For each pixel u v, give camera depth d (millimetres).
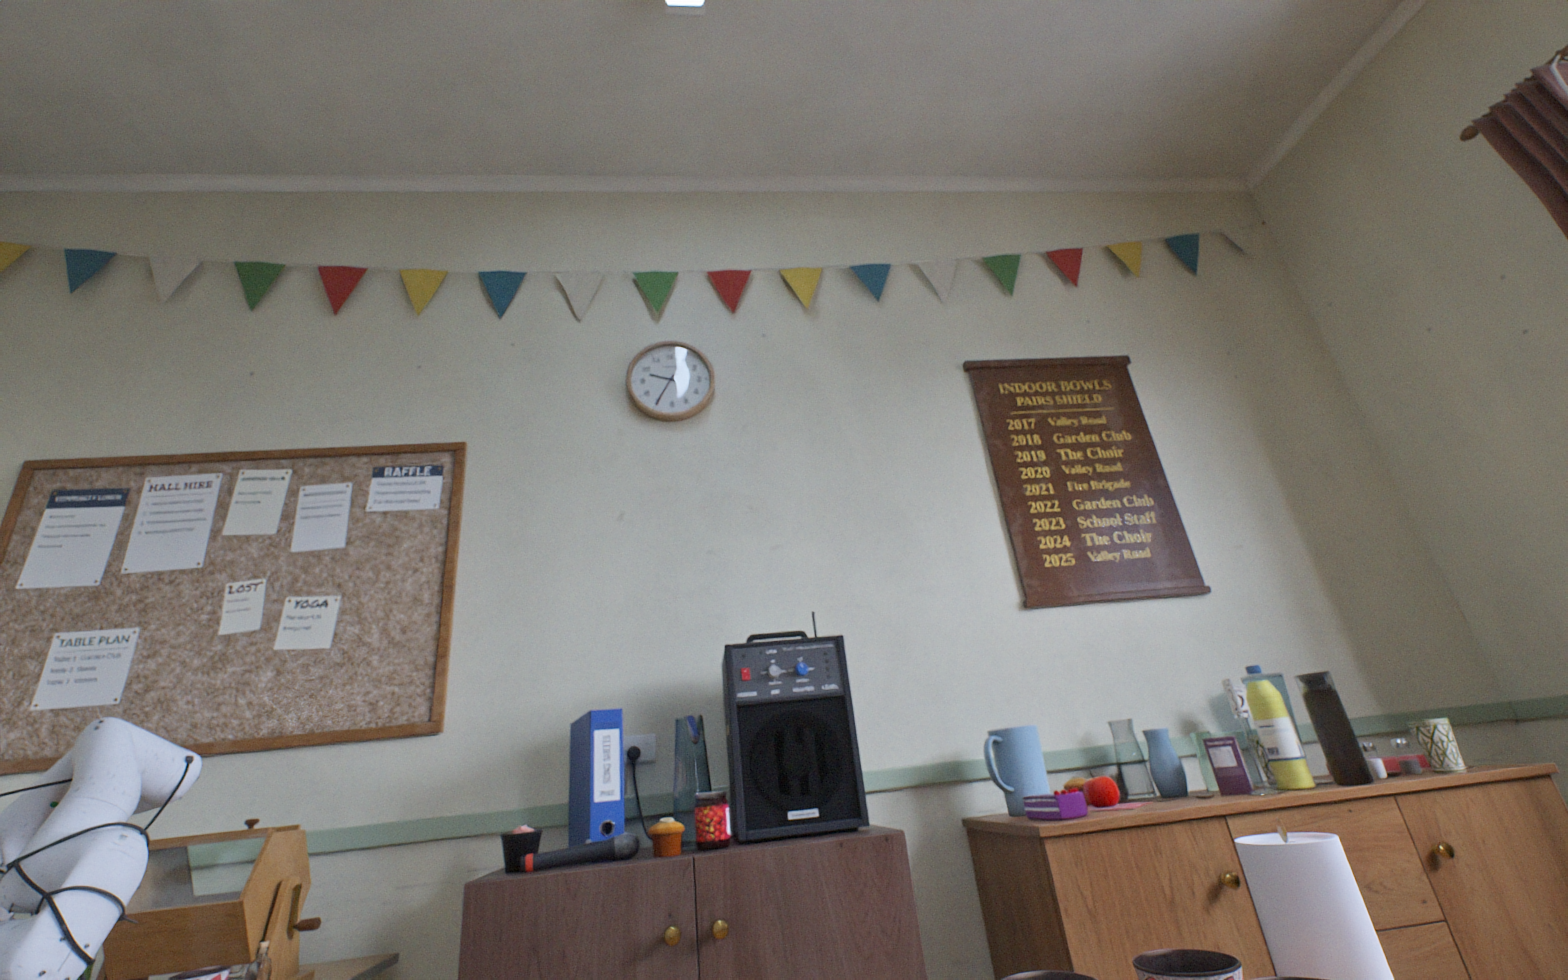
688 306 2559
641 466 2280
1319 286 2799
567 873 1391
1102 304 2753
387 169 2603
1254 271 2907
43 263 2377
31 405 2168
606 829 1707
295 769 1831
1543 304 2083
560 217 2673
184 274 2378
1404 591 2358
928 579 2214
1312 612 2294
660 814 1854
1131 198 3016
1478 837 1571
